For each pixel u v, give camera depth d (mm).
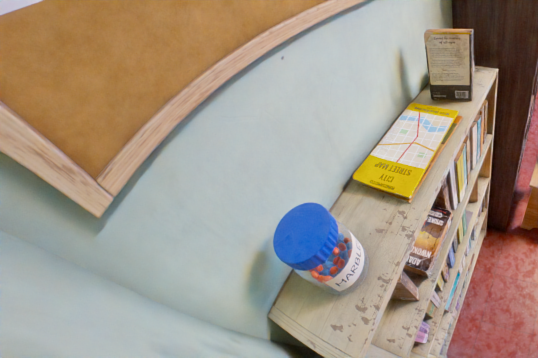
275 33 201
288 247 225
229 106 187
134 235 91
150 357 52
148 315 80
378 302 303
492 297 1342
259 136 237
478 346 1160
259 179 248
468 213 997
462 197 724
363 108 435
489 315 1273
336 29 310
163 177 122
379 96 474
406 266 545
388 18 421
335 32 311
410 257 545
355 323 281
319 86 316
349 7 296
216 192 188
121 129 71
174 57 105
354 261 289
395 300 534
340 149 399
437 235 585
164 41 90
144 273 97
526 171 1972
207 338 136
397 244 363
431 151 473
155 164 113
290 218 248
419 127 520
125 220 82
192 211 158
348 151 422
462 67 540
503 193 1316
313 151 336
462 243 914
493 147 1085
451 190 633
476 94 634
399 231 378
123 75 63
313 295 298
